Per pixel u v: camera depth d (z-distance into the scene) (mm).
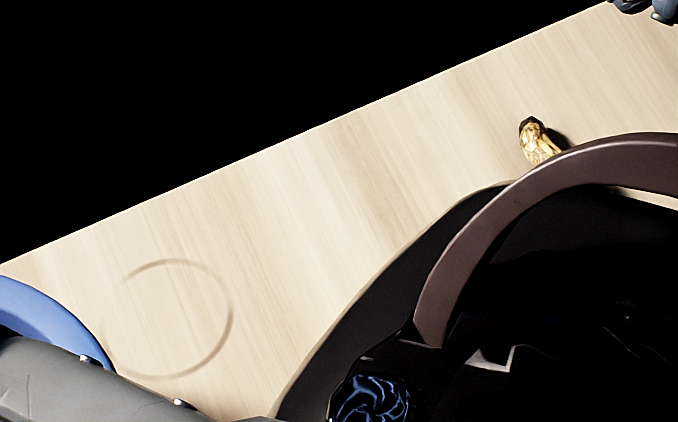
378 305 614
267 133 1809
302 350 722
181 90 1858
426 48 1830
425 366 584
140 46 1898
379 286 624
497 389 564
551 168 561
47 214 1805
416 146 764
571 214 609
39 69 1906
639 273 585
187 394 720
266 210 760
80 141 1846
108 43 1908
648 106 753
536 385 560
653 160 544
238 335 731
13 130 1869
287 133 1805
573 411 551
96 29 1921
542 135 736
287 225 754
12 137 1865
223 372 723
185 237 760
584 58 772
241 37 1880
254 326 731
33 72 1906
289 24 1878
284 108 1822
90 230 771
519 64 776
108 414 137
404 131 769
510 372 567
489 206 575
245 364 723
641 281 581
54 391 139
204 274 749
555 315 578
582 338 568
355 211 752
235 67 1861
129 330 741
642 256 590
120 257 761
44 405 138
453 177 752
